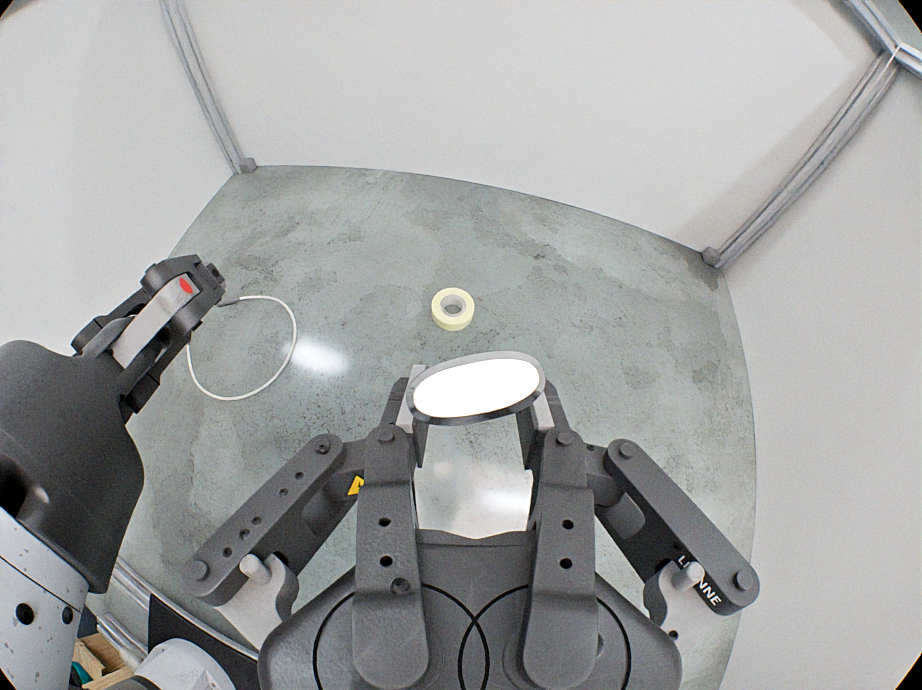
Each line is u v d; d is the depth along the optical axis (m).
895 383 0.116
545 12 0.234
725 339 0.423
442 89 0.368
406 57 0.324
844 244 0.201
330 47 0.308
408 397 0.071
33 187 0.120
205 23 0.227
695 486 0.319
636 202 0.468
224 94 0.368
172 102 0.297
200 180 0.445
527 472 0.326
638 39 0.228
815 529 0.179
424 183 0.517
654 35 0.214
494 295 0.421
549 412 0.095
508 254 0.455
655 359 0.396
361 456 0.084
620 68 0.274
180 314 0.073
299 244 0.443
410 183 0.516
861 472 0.140
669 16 0.183
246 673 0.163
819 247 0.250
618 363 0.390
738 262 0.449
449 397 0.069
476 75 0.339
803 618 0.125
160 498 0.263
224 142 0.447
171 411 0.315
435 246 0.452
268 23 0.257
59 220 0.181
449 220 0.478
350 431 0.332
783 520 0.238
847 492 0.152
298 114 0.423
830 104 0.142
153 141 0.299
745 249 0.426
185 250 0.433
